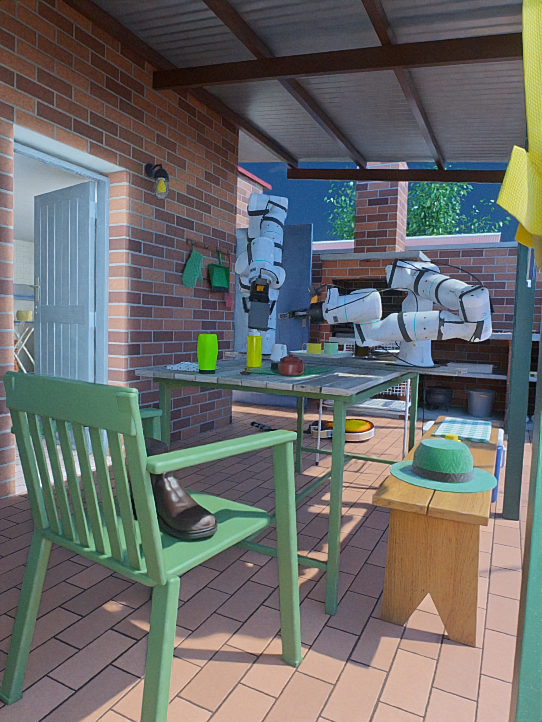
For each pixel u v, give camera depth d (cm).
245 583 167.5
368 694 117.4
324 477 237.6
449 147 402.4
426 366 190.7
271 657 130.0
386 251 502.9
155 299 332.9
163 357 344.4
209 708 111.6
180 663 126.5
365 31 252.9
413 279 184.5
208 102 357.7
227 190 406.5
